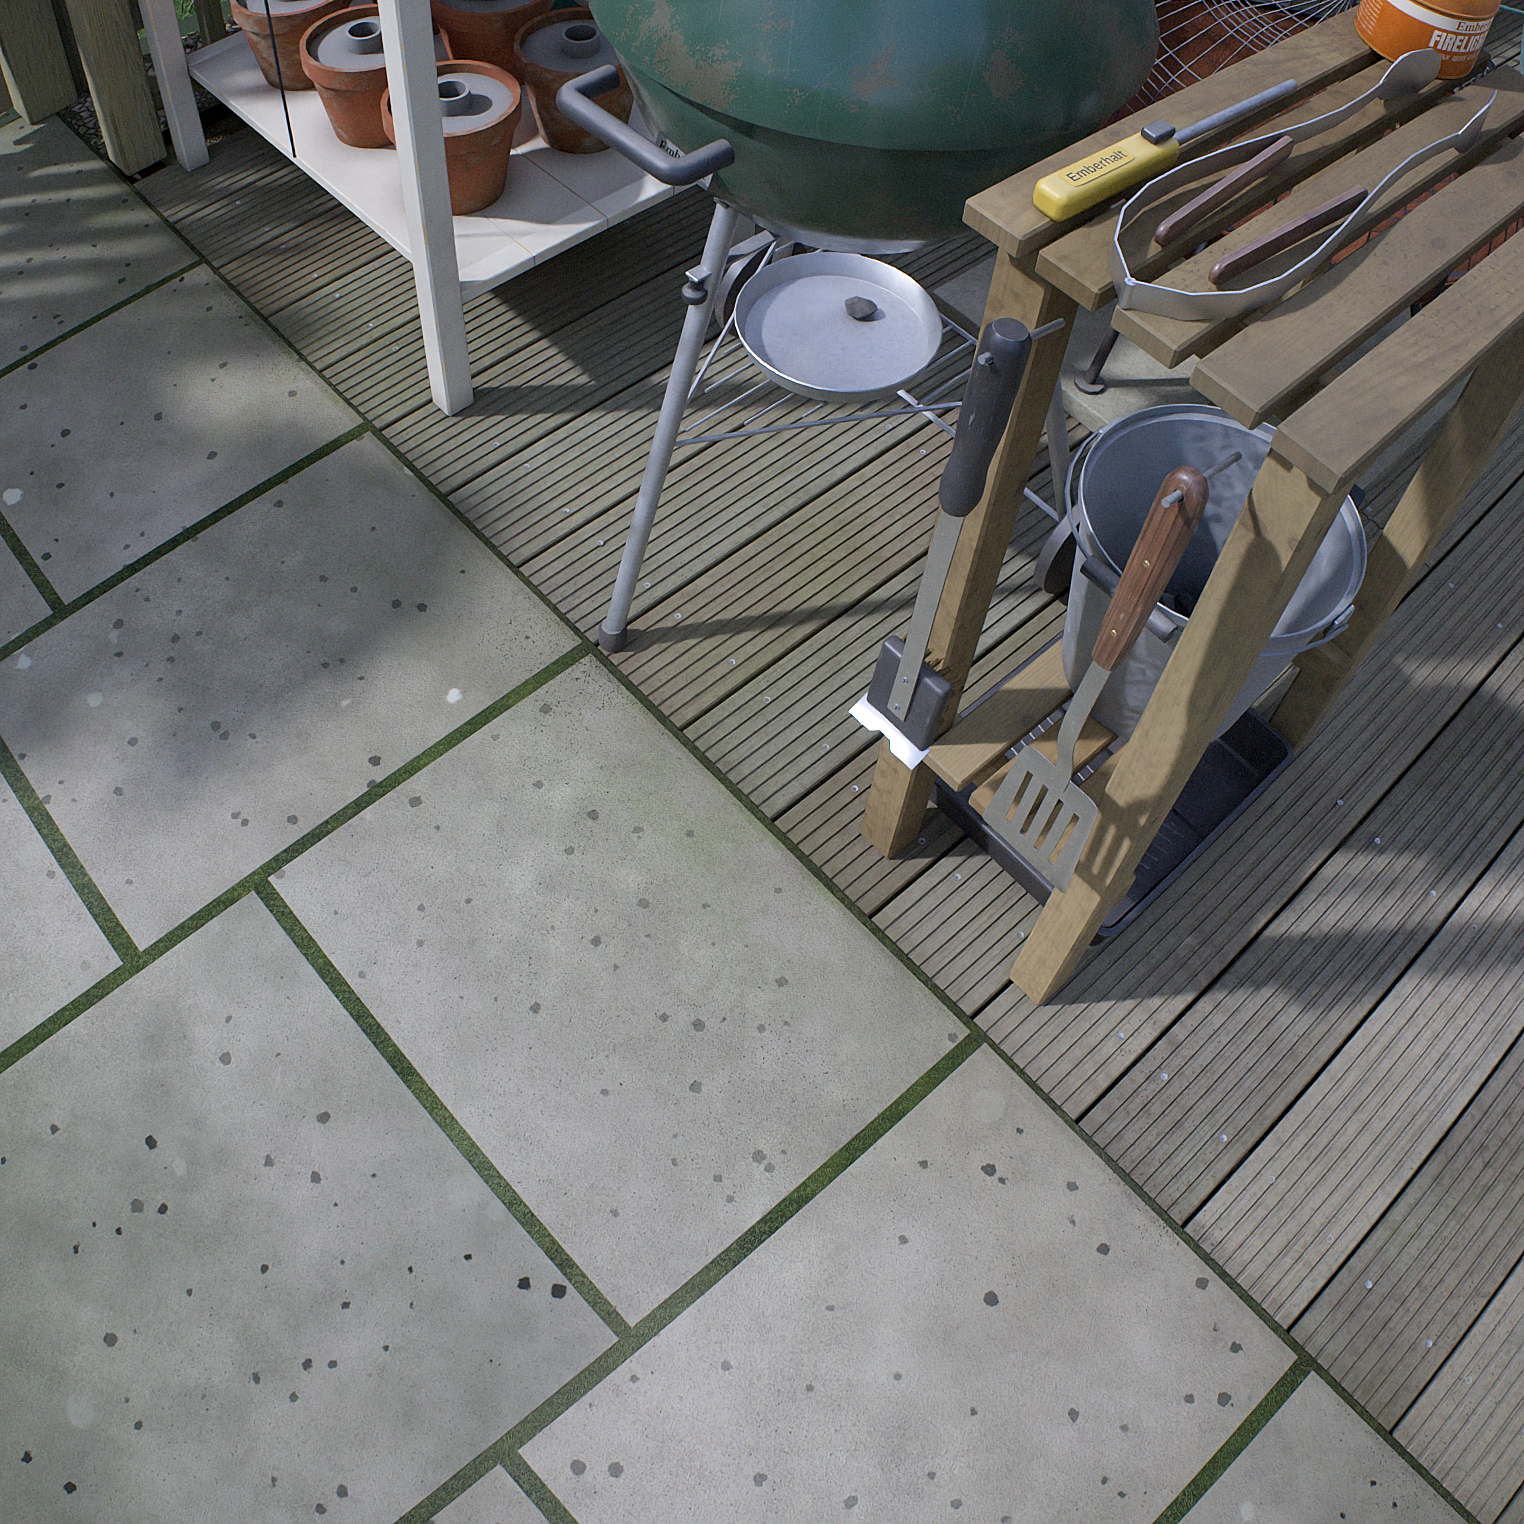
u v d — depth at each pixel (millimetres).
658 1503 1174
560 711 1583
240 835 1487
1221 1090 1393
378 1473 1172
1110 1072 1400
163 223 1994
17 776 1510
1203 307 779
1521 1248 1311
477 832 1503
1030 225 823
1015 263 875
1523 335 1057
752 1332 1257
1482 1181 1347
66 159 2080
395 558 1681
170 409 1796
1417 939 1487
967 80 996
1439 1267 1301
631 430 1802
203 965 1410
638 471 1768
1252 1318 1273
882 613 1673
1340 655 1424
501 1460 1187
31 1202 1273
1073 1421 1222
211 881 1458
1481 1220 1326
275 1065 1361
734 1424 1213
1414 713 1644
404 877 1472
